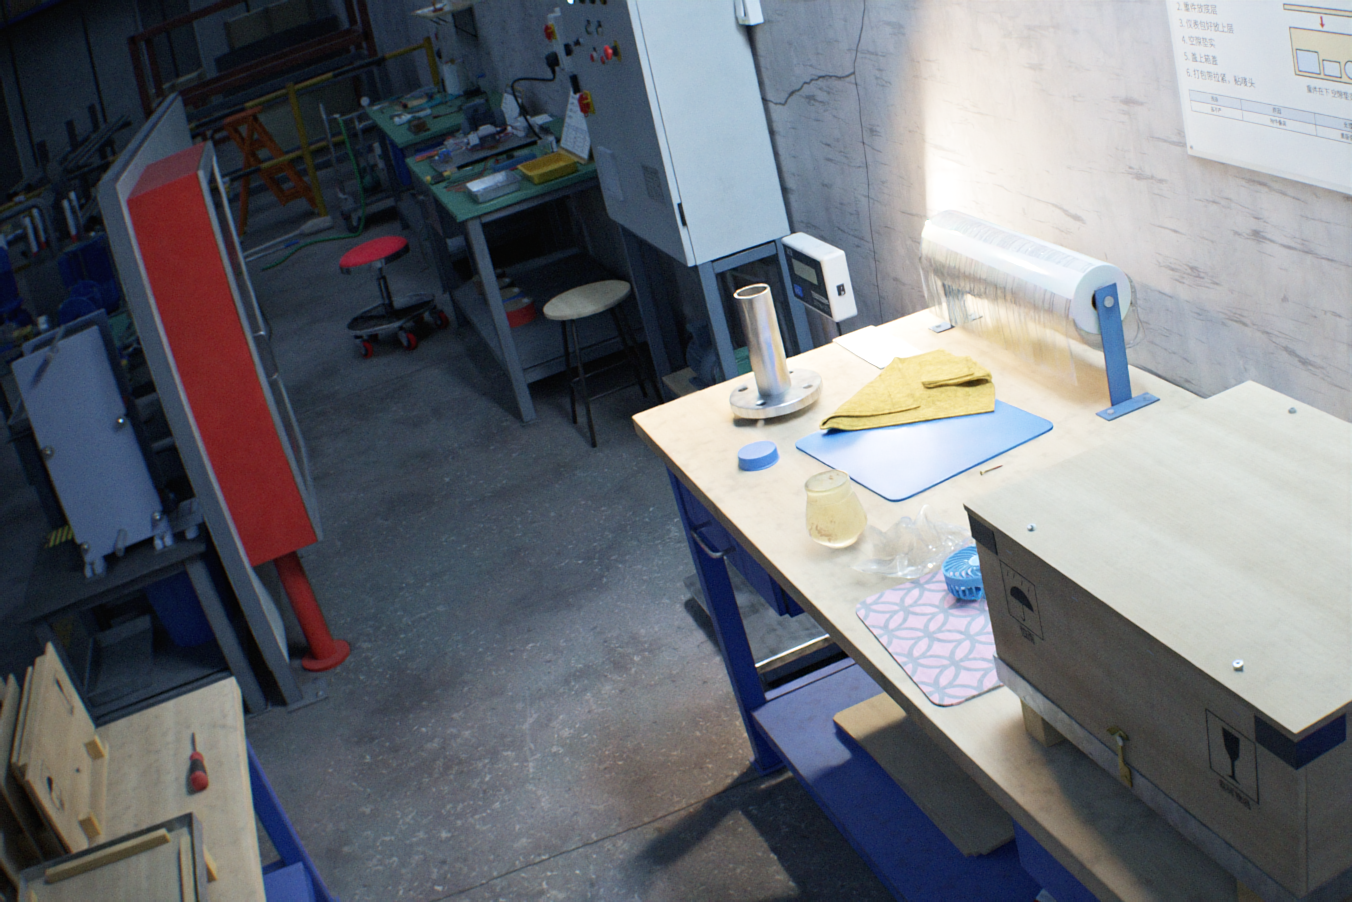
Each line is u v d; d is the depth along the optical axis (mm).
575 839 2687
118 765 2117
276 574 3757
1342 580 1186
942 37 2559
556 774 2905
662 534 3879
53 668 2094
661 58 3339
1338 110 1684
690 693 3127
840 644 1792
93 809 1964
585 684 3227
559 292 5605
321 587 3923
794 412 2432
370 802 2882
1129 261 2262
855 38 2901
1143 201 2164
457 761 2997
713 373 4118
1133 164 2152
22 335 5141
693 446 2376
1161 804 1266
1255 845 1132
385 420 5153
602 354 4909
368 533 4223
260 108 9139
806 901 2430
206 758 2115
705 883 2514
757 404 2405
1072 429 2178
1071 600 1300
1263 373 2035
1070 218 2382
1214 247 2038
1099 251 2335
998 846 2231
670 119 3395
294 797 2926
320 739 3148
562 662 3335
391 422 5119
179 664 3310
